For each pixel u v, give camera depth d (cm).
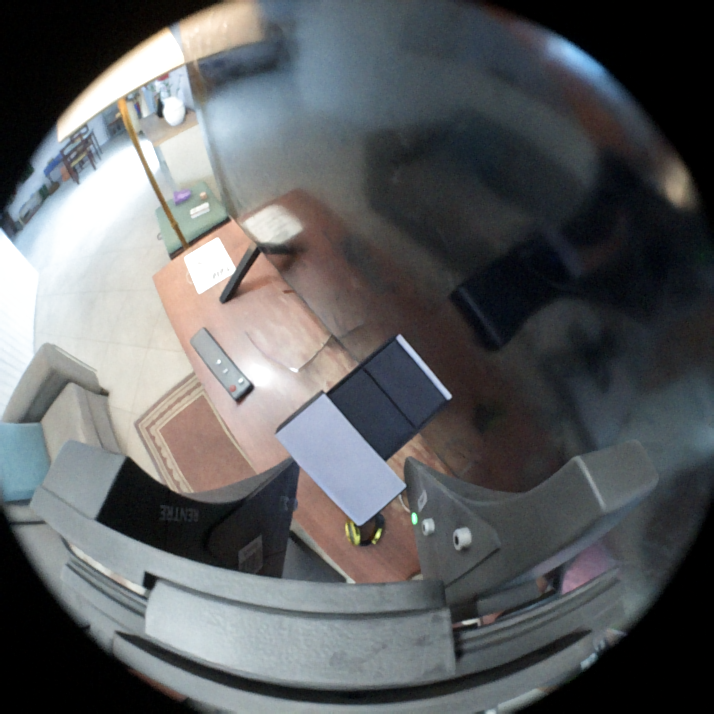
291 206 27.8
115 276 158.8
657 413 7.8
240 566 5.8
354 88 10.8
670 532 6.9
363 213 19.2
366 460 12.1
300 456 11.8
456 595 6.2
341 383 18.8
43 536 44.2
